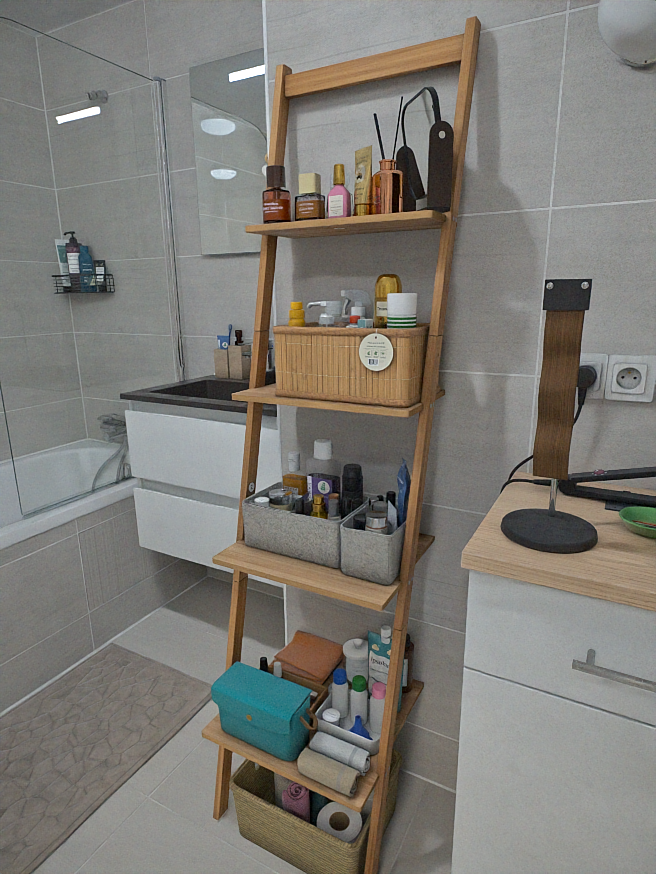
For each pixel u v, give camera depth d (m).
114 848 1.238
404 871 1.181
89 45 2.068
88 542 1.848
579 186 0.941
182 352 2.168
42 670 1.748
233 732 1.167
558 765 0.785
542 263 0.996
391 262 1.133
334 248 1.187
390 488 1.257
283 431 1.367
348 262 1.179
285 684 1.153
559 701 0.761
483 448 1.129
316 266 1.218
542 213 0.978
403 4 1.009
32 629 1.701
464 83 0.937
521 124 0.962
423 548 1.167
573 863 0.810
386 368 0.956
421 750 1.388
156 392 1.807
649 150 0.883
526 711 0.790
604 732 0.740
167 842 1.250
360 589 1.010
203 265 2.046
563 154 0.941
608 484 1.019
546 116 0.941
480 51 0.966
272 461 1.524
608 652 0.713
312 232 1.105
